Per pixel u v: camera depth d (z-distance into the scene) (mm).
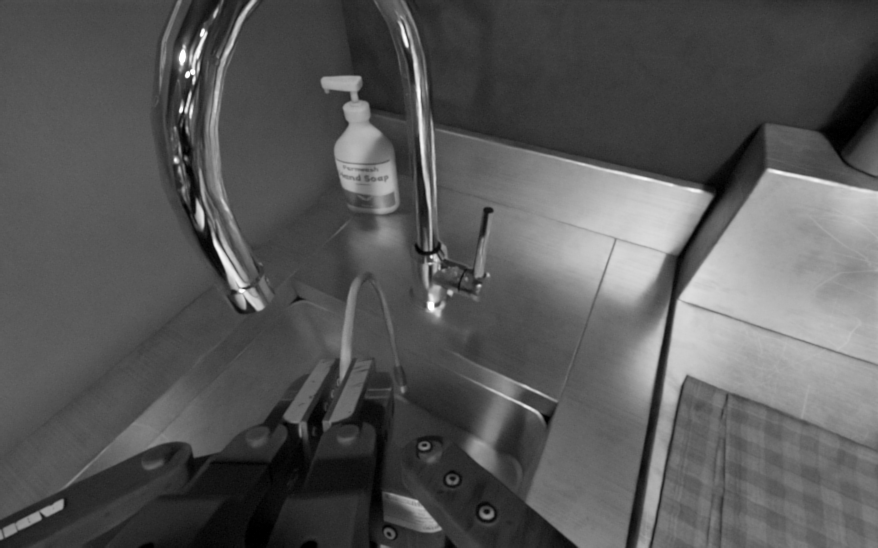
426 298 452
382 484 77
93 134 338
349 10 530
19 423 362
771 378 388
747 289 407
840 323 383
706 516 306
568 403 377
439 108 562
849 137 358
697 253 441
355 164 524
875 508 303
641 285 476
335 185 647
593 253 517
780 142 356
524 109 500
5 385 343
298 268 516
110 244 379
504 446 524
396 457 84
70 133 324
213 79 148
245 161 480
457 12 462
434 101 558
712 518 304
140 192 387
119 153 360
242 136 465
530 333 434
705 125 414
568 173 505
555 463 341
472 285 405
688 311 447
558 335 431
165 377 411
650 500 319
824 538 291
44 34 291
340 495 62
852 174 318
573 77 447
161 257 428
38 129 306
